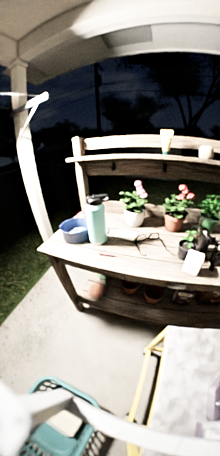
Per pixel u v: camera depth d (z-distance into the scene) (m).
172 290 0.974
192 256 0.433
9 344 0.683
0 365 0.501
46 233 1.263
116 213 0.992
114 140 0.741
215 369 0.203
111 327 0.927
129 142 0.722
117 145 0.752
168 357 0.282
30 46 0.396
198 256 0.428
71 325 0.936
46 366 0.591
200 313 0.744
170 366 0.253
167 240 0.671
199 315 0.732
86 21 0.276
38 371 0.544
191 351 0.282
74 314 1.036
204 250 0.492
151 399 0.391
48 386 0.412
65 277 0.809
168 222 0.711
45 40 0.369
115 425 0.050
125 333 0.872
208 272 0.453
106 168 0.850
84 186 0.926
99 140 0.767
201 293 0.802
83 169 0.877
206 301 0.777
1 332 0.759
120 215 0.959
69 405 0.071
